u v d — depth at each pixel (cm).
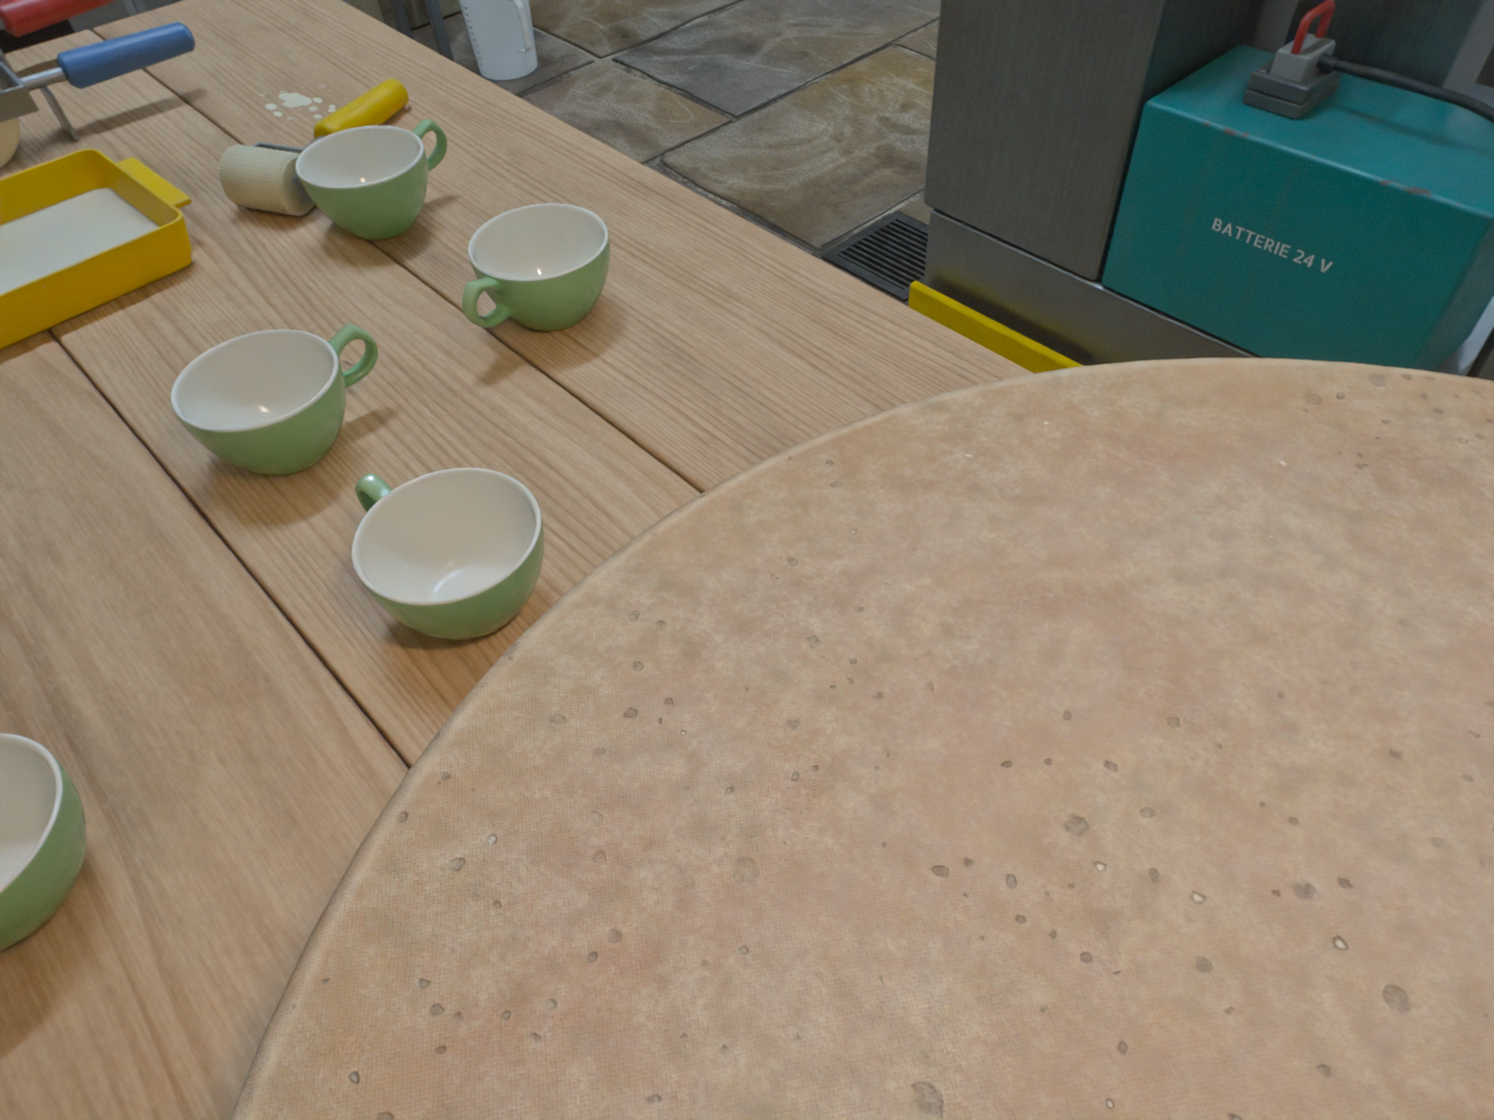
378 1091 26.5
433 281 79.0
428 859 30.6
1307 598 35.1
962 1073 26.0
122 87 104.0
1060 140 159.5
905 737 32.4
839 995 27.4
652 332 73.4
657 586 37.0
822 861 29.8
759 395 68.2
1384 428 40.3
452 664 54.9
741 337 72.4
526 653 35.4
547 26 324.2
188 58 108.0
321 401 61.5
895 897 29.0
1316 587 35.4
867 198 248.1
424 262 80.8
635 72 301.5
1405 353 138.5
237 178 83.7
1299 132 137.9
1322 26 138.6
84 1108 41.5
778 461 41.0
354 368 67.0
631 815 31.1
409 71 103.7
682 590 36.9
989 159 171.3
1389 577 35.6
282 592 58.9
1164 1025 26.5
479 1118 25.9
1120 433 41.0
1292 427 40.6
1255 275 147.9
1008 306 185.4
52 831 43.3
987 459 40.4
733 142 269.7
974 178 175.7
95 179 88.2
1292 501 38.1
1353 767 31.0
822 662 34.5
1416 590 35.1
